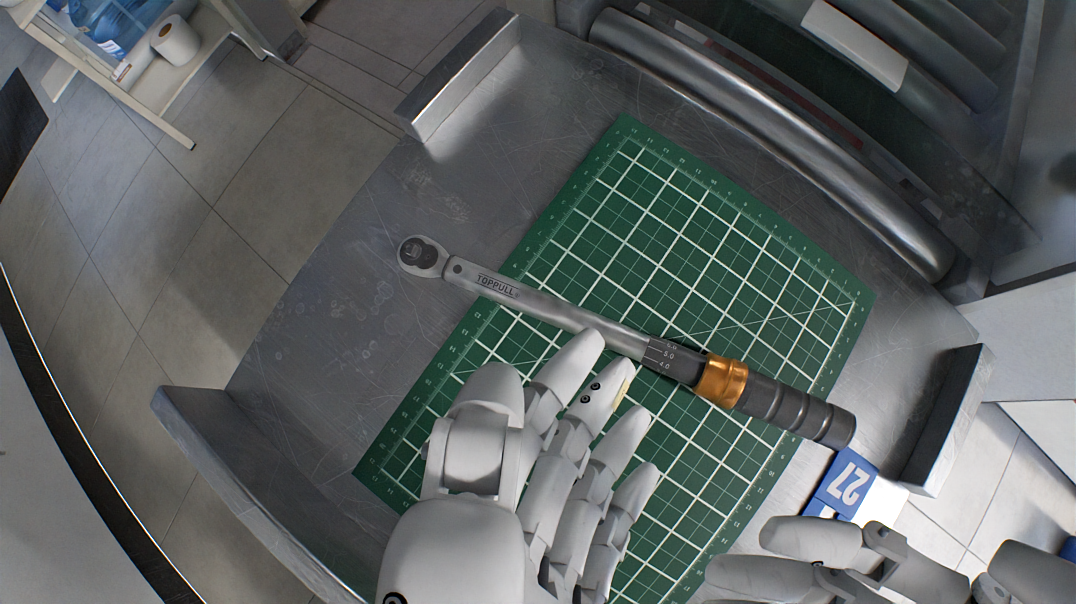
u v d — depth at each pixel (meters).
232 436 0.264
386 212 0.323
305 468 0.296
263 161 1.051
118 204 1.089
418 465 0.288
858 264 0.292
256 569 0.875
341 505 0.290
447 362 0.298
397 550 0.056
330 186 1.018
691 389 0.284
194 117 1.110
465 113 0.333
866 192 0.298
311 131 1.052
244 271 1.000
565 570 0.138
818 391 0.277
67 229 1.101
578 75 0.332
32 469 0.726
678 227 0.303
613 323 0.278
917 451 0.258
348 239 0.322
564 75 0.333
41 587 0.539
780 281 0.291
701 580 0.262
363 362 0.306
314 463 0.296
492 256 0.312
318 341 0.311
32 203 1.151
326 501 0.284
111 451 0.951
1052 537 0.717
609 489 0.170
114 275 1.043
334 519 0.271
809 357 0.281
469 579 0.053
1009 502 0.756
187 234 1.037
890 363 0.278
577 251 0.305
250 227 1.020
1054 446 0.670
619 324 0.279
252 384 0.309
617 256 0.302
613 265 0.301
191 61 0.943
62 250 1.088
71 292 1.054
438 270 0.298
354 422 0.299
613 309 0.297
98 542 0.745
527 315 0.300
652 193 0.308
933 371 0.273
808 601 0.114
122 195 1.091
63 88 0.698
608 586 0.153
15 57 1.378
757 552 0.265
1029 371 0.281
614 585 0.266
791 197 0.304
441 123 0.333
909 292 0.285
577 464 0.162
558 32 0.341
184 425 0.236
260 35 0.990
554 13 0.357
